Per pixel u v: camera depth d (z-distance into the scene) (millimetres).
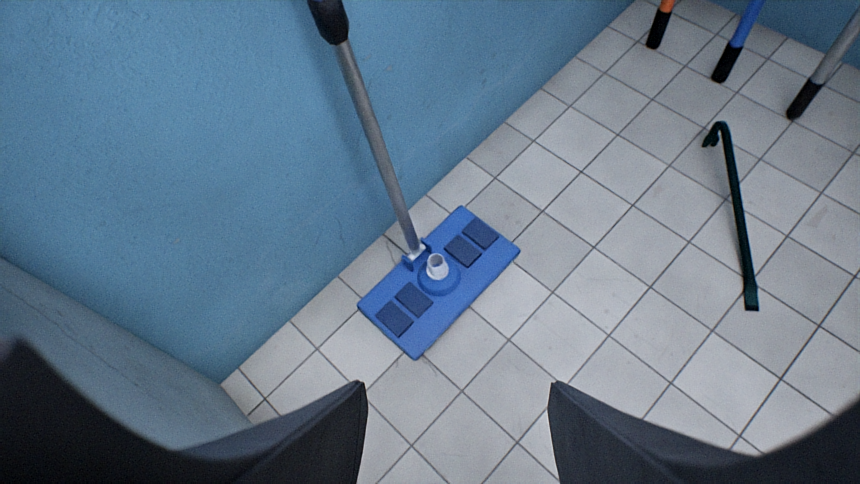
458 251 1290
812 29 1480
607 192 1375
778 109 1436
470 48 1179
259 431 91
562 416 126
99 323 824
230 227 969
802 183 1333
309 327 1291
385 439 1160
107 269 829
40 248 730
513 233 1349
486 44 1215
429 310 1243
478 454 1128
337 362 1246
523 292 1277
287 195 1029
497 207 1387
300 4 798
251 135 878
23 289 666
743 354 1166
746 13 1323
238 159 888
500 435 1140
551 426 141
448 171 1442
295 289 1242
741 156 1383
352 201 1199
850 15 1393
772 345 1168
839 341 1159
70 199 719
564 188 1392
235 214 958
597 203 1364
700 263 1267
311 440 96
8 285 635
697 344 1185
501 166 1442
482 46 1208
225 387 1245
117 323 909
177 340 1047
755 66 1507
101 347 738
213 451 77
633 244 1304
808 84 1323
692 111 1460
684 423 1116
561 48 1495
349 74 824
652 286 1253
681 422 1117
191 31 703
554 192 1390
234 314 1130
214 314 1082
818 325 1178
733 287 1233
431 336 1215
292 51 838
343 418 119
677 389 1147
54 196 701
